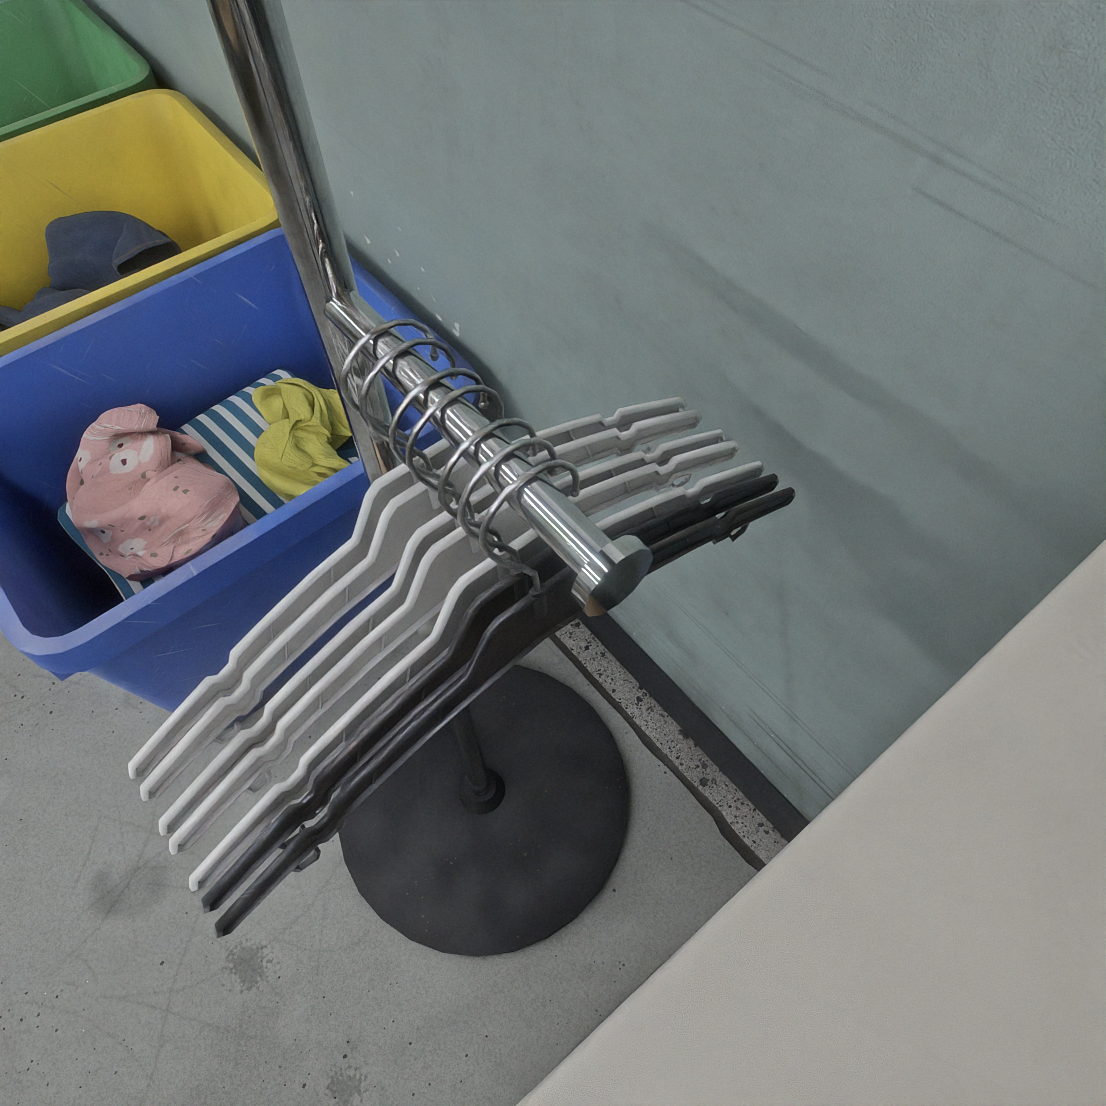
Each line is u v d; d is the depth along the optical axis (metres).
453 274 0.921
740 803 1.083
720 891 1.025
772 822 1.060
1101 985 0.171
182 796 0.440
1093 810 0.190
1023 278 0.403
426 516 0.456
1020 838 0.187
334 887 1.033
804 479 0.625
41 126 1.266
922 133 0.403
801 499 0.641
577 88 0.586
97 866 1.051
